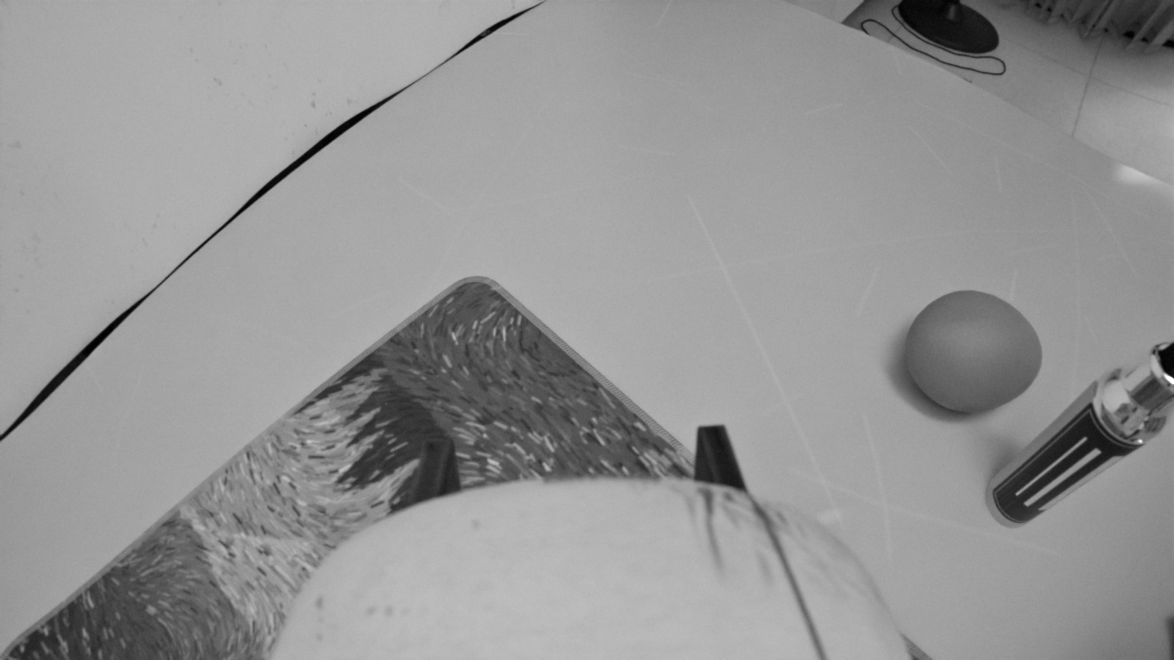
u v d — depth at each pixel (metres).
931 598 0.247
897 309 0.334
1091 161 0.391
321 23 0.404
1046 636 0.227
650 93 0.455
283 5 0.374
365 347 0.351
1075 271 0.336
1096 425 0.186
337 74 0.442
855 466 0.288
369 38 0.438
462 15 0.498
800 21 0.504
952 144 0.406
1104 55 1.627
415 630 0.050
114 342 0.373
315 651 0.052
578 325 0.347
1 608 0.272
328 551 0.285
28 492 0.312
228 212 0.423
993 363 0.253
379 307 0.366
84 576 0.281
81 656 0.254
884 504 0.275
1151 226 0.351
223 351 0.359
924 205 0.375
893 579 0.255
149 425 0.334
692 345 0.334
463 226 0.395
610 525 0.059
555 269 0.370
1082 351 0.305
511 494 0.066
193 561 0.283
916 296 0.338
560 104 0.456
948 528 0.264
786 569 0.056
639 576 0.053
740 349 0.330
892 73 0.456
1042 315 0.321
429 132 0.452
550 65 0.486
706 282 0.355
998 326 0.254
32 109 0.270
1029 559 0.248
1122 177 0.380
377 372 0.339
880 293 0.341
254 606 0.270
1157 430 0.171
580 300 0.356
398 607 0.053
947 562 0.255
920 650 0.233
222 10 0.340
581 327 0.346
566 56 0.492
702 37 0.495
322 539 0.288
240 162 0.414
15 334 0.326
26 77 0.262
